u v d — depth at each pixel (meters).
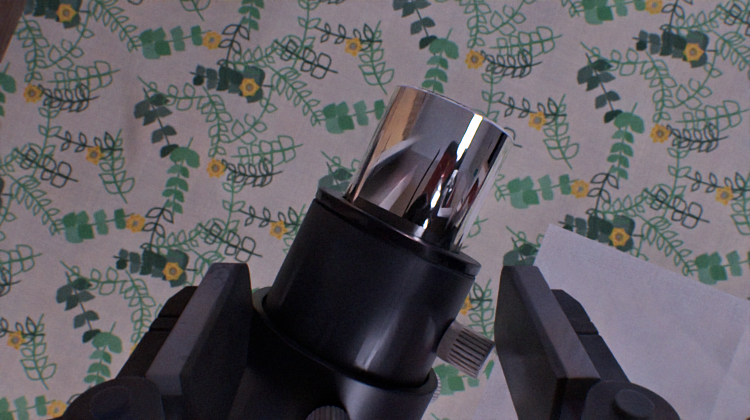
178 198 0.469
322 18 0.473
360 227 0.108
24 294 0.468
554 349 0.083
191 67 0.472
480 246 0.467
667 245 0.466
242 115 0.471
